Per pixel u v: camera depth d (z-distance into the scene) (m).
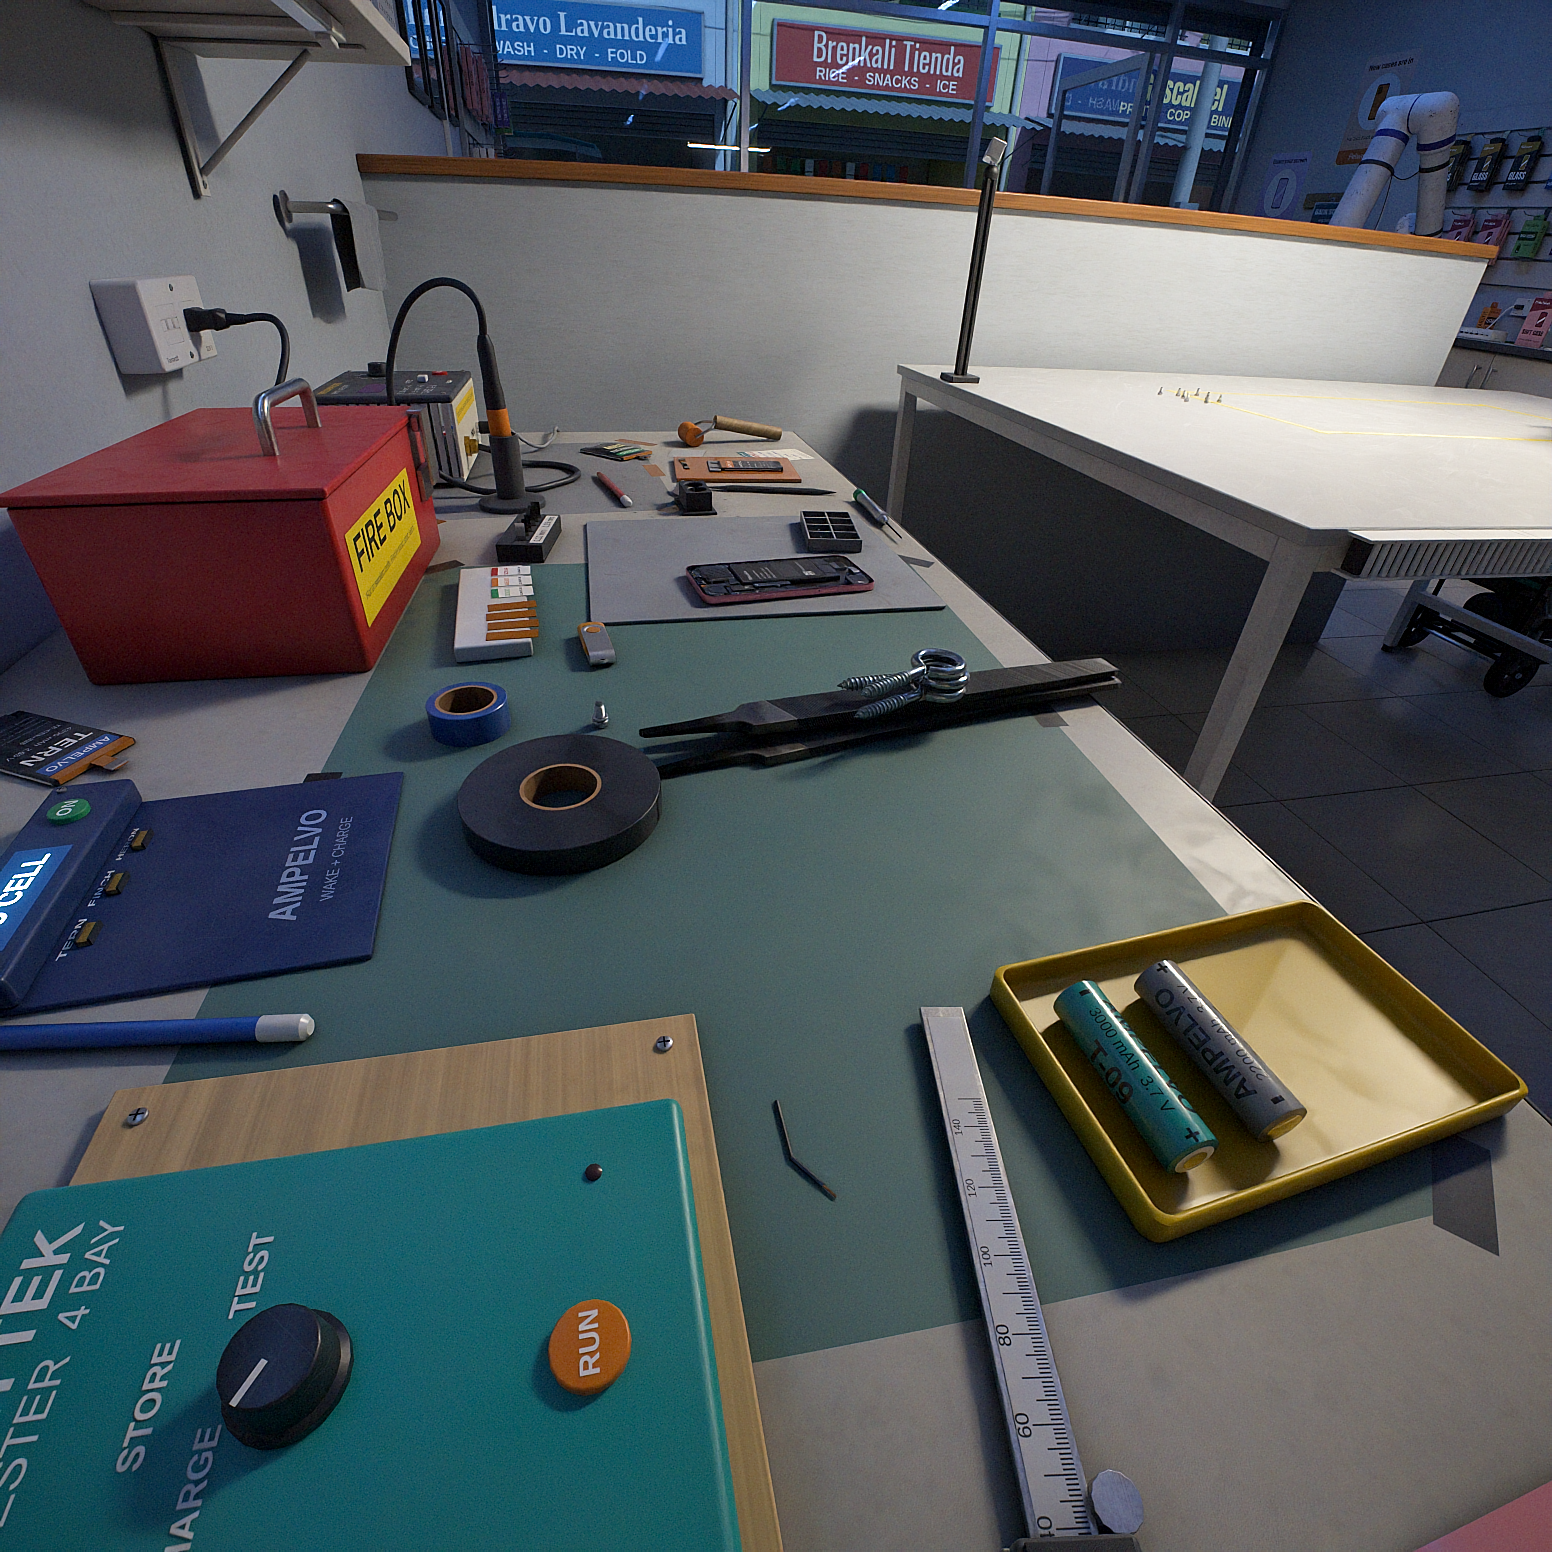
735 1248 0.218
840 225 1.613
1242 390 1.674
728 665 0.519
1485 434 1.376
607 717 0.445
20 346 0.511
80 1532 0.135
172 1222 0.182
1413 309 1.973
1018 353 1.839
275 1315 0.156
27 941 0.276
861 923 0.326
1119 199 4.779
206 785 0.386
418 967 0.296
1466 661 2.503
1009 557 2.148
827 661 0.530
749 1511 0.166
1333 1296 0.211
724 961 0.306
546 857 0.336
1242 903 0.345
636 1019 0.281
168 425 0.549
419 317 1.550
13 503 0.397
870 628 0.579
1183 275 1.811
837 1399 0.189
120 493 0.405
